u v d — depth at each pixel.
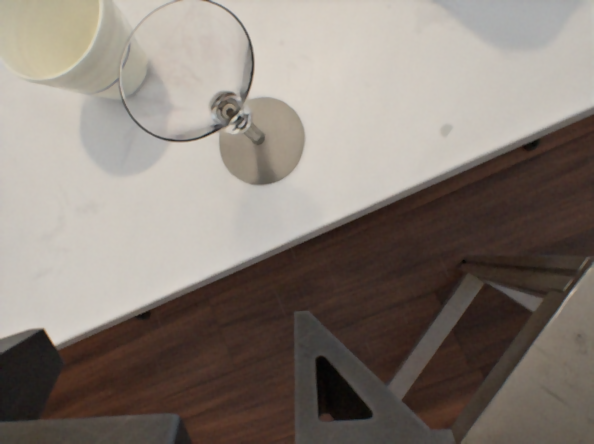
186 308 1.121
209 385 1.097
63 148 0.360
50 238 0.358
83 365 1.173
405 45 0.307
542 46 0.288
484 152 0.293
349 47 0.315
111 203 0.348
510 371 0.401
